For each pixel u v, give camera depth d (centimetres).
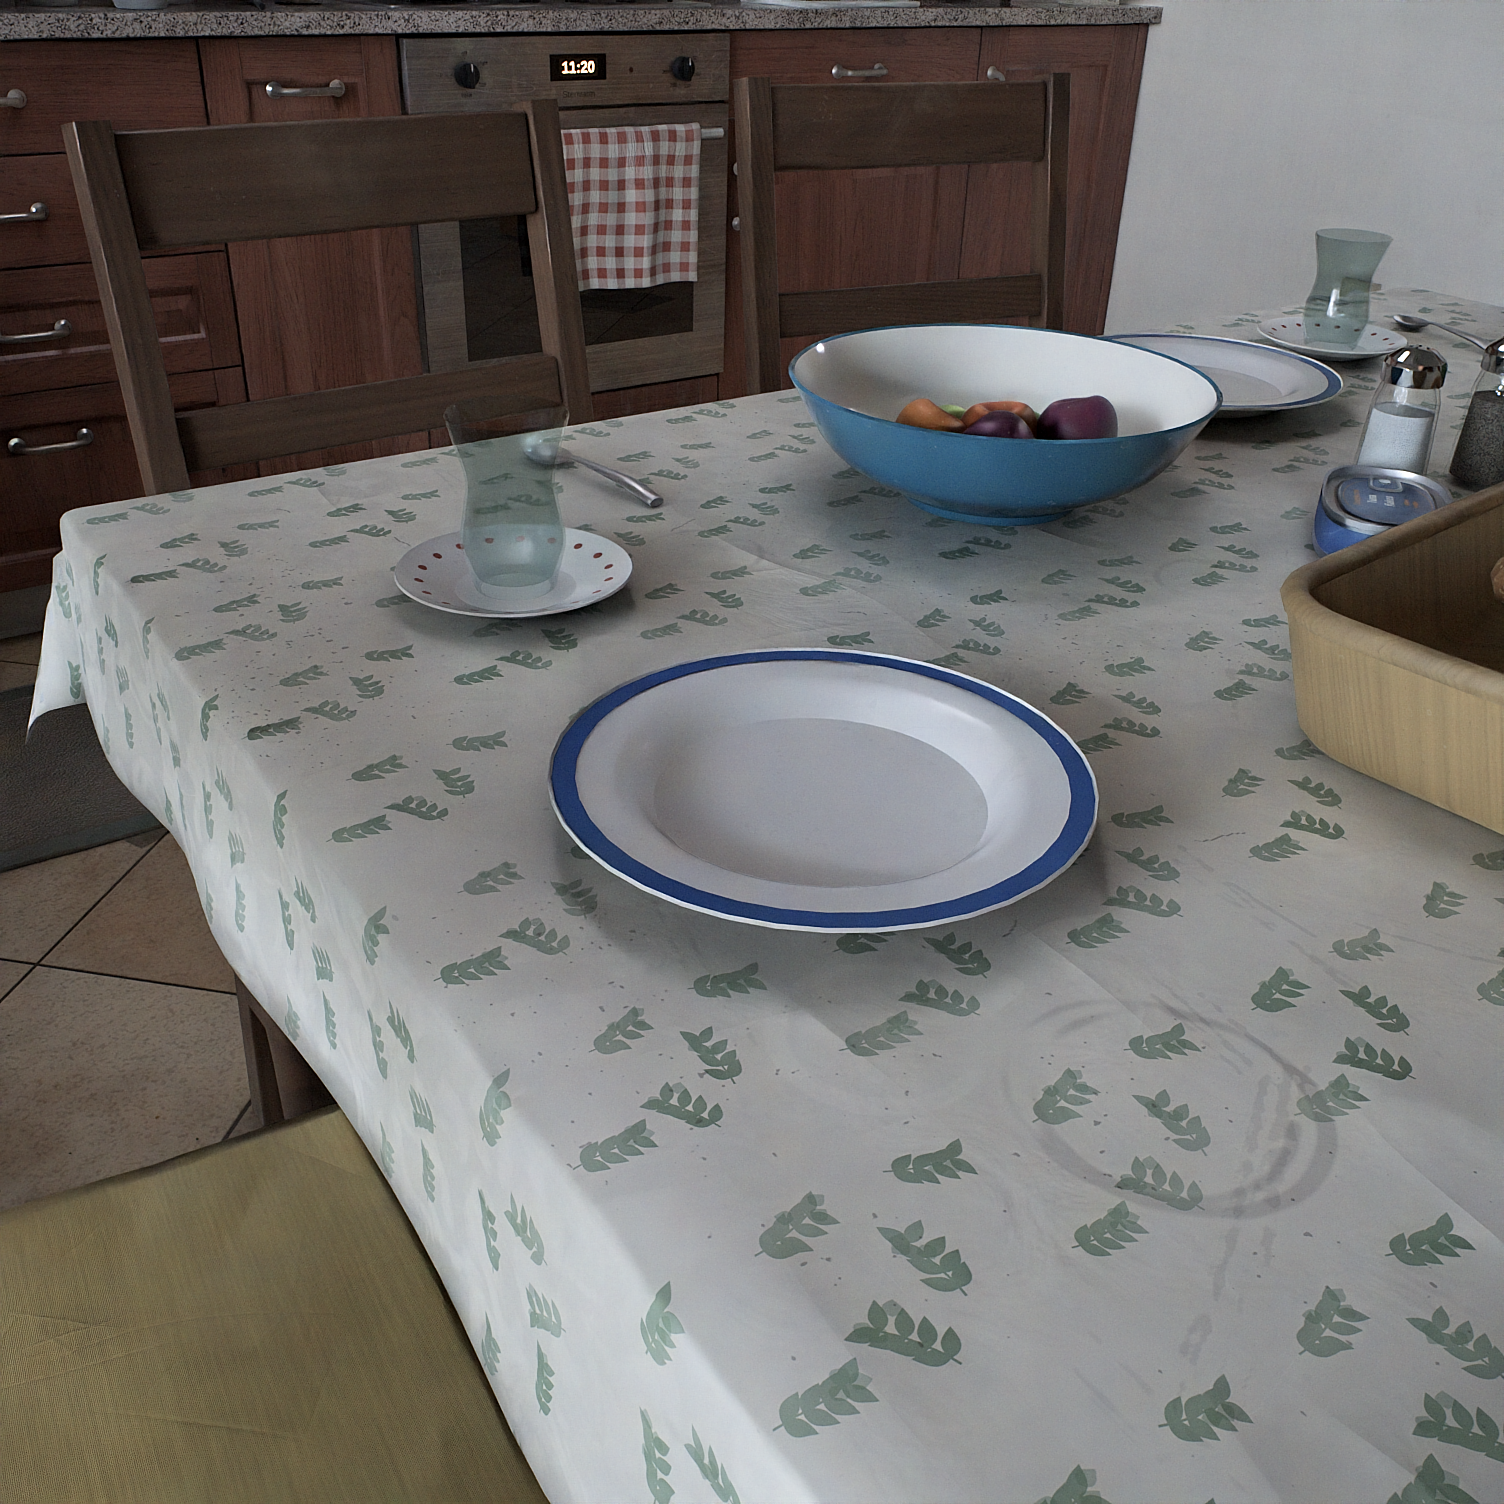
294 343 234.5
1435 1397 32.8
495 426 260.4
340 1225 73.0
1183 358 108.0
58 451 217.0
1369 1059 42.6
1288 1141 39.6
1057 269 161.8
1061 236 160.8
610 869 46.5
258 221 108.8
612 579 69.0
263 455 113.3
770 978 45.1
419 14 220.7
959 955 46.4
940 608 69.9
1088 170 315.7
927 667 59.8
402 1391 64.6
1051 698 62.0
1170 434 72.6
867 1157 38.7
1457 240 265.4
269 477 83.3
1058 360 89.5
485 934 46.6
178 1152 139.3
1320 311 127.5
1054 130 156.4
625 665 63.6
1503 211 257.3
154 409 107.1
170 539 74.7
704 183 261.0
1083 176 315.2
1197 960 46.5
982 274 310.1
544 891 48.8
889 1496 30.4
